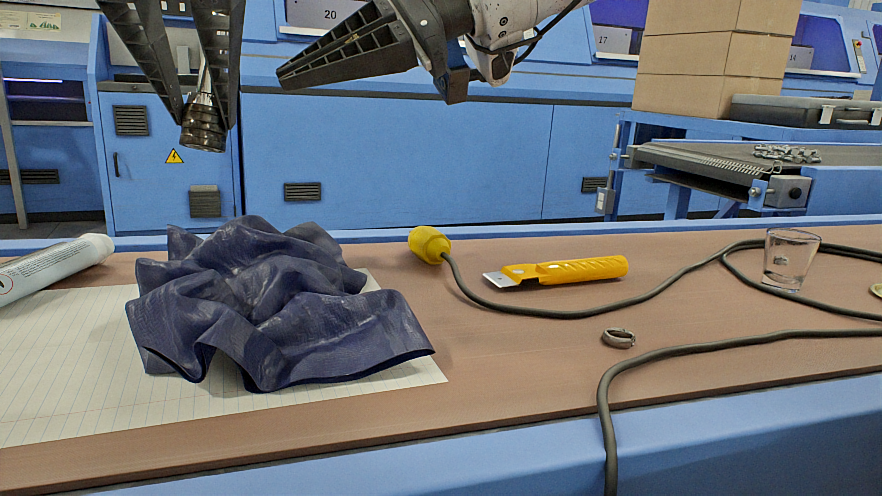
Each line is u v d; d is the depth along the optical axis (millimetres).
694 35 2108
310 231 560
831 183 1125
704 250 727
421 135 3302
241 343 345
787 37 2063
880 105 1867
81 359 382
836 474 378
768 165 1146
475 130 3423
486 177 3548
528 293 547
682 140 1544
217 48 441
